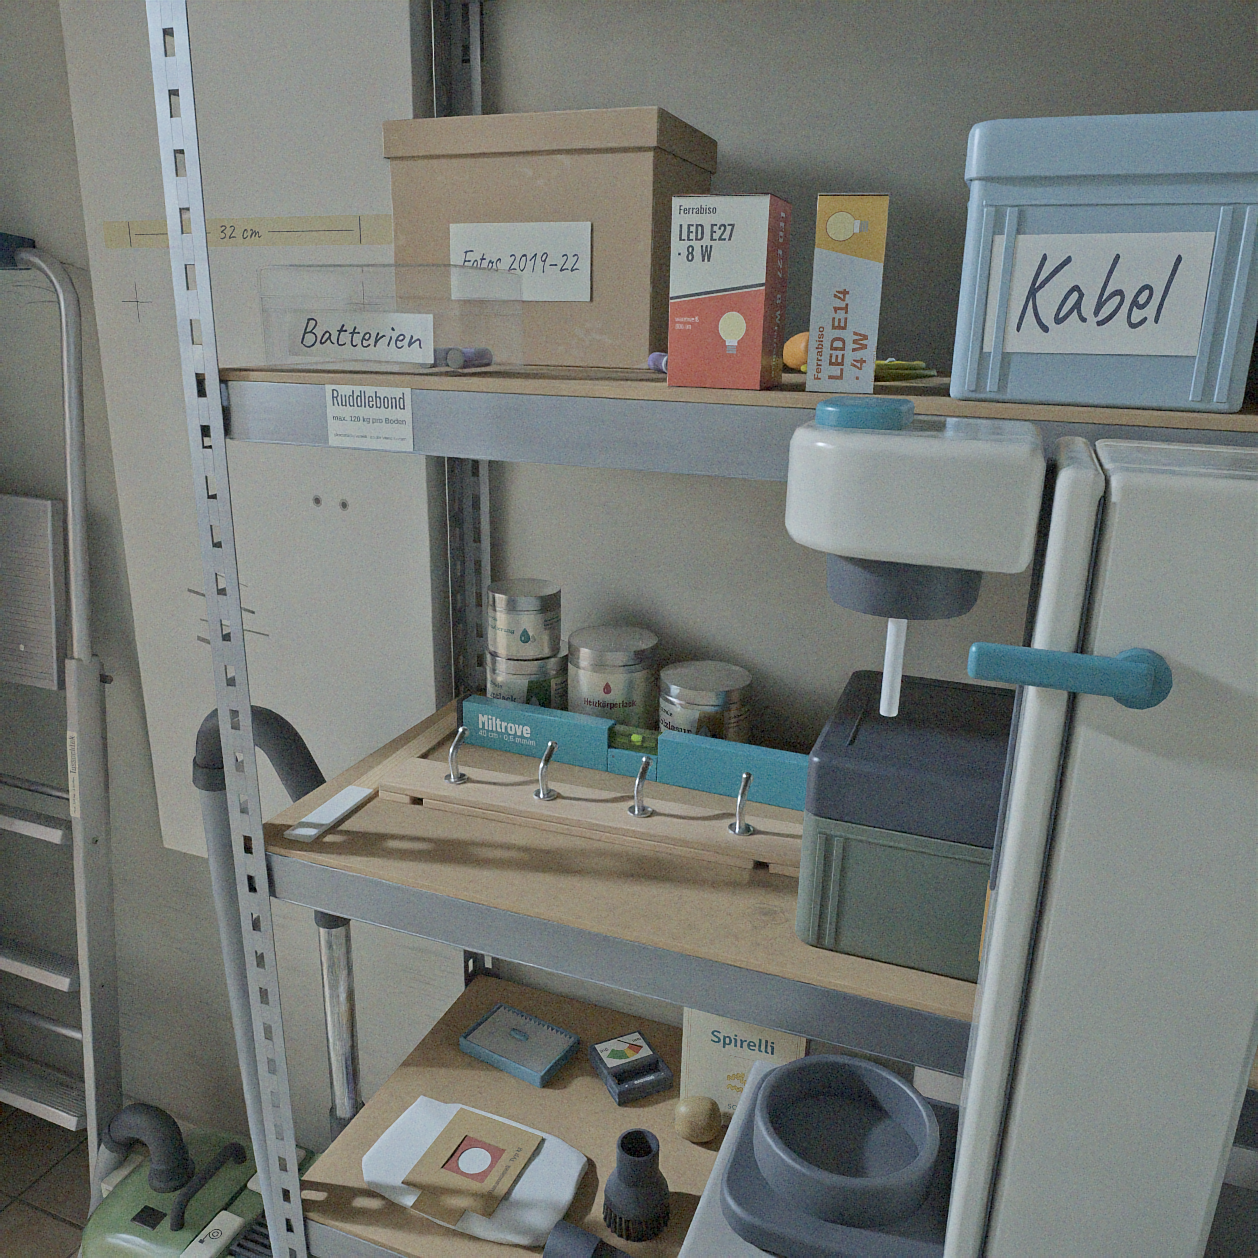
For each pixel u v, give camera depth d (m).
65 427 1.286
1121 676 0.398
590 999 1.310
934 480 0.424
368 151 1.041
